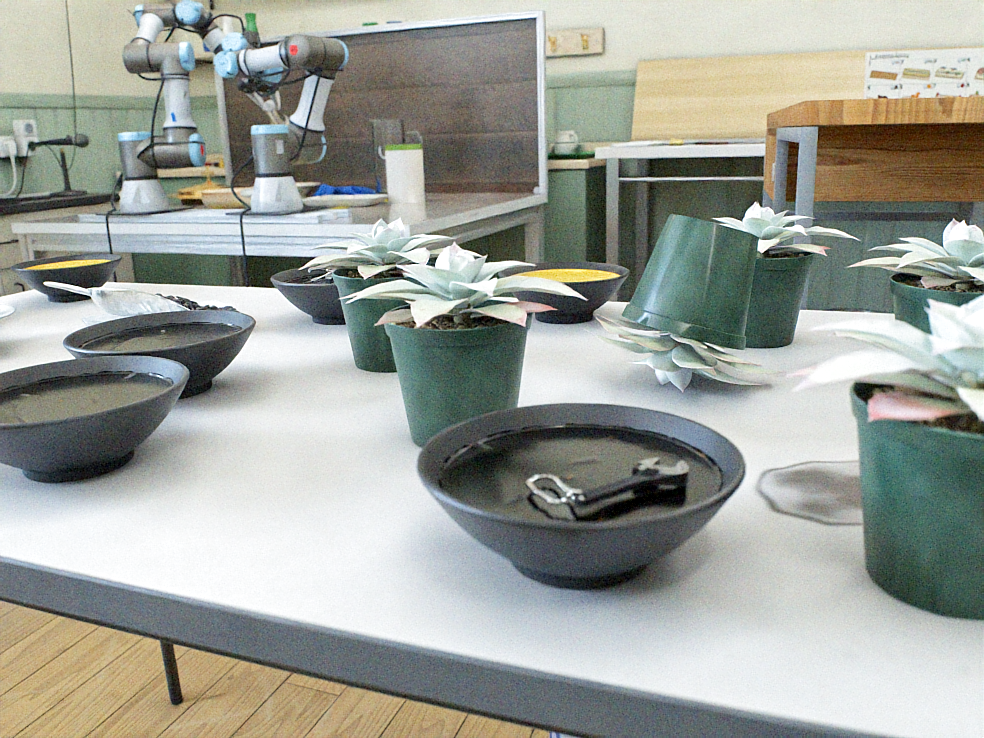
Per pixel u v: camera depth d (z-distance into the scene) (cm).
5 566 43.6
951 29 266.1
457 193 282.6
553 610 37.4
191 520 47.5
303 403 68.2
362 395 69.8
